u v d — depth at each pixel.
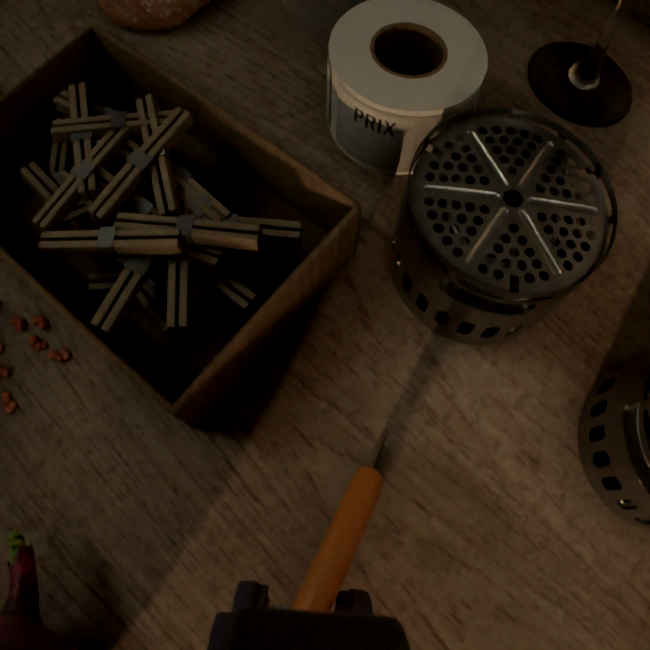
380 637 0.093
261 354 0.287
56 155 0.299
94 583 0.257
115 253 0.260
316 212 0.300
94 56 0.314
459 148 0.254
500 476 0.280
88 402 0.284
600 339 0.304
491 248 0.239
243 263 0.306
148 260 0.266
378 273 0.311
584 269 0.239
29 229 0.308
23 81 0.285
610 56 0.370
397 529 0.271
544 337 0.303
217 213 0.275
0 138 0.296
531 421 0.289
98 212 0.261
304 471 0.278
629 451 0.236
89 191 0.268
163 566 0.261
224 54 0.356
